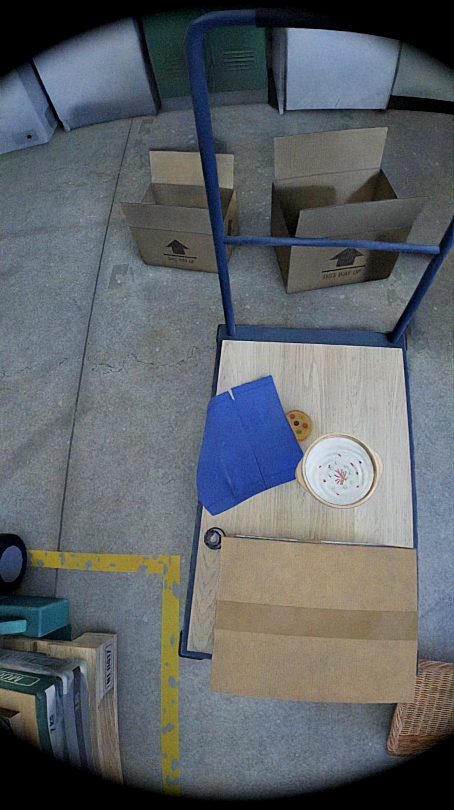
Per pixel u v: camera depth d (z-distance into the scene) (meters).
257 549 0.630
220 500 0.876
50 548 1.058
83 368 1.269
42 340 1.329
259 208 1.472
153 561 1.024
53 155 1.762
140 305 1.344
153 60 1.515
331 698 0.534
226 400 0.967
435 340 1.195
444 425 1.091
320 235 1.043
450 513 0.999
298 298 1.297
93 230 1.512
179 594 0.987
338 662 0.554
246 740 0.836
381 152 1.102
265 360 1.002
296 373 0.980
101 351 1.287
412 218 1.005
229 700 0.879
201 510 0.881
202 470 0.911
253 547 0.632
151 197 1.328
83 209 1.569
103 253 1.456
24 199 1.648
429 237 1.354
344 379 0.962
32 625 0.802
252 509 0.865
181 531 1.048
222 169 1.205
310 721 0.842
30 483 1.136
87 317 1.346
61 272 1.441
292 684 0.548
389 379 0.952
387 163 1.525
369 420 0.917
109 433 1.174
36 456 1.167
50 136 1.754
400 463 0.873
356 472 0.804
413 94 1.537
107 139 1.761
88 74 1.523
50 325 1.350
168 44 1.440
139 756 0.832
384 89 1.512
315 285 1.279
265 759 0.813
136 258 1.429
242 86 1.666
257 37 1.418
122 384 1.233
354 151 1.094
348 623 0.574
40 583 1.022
